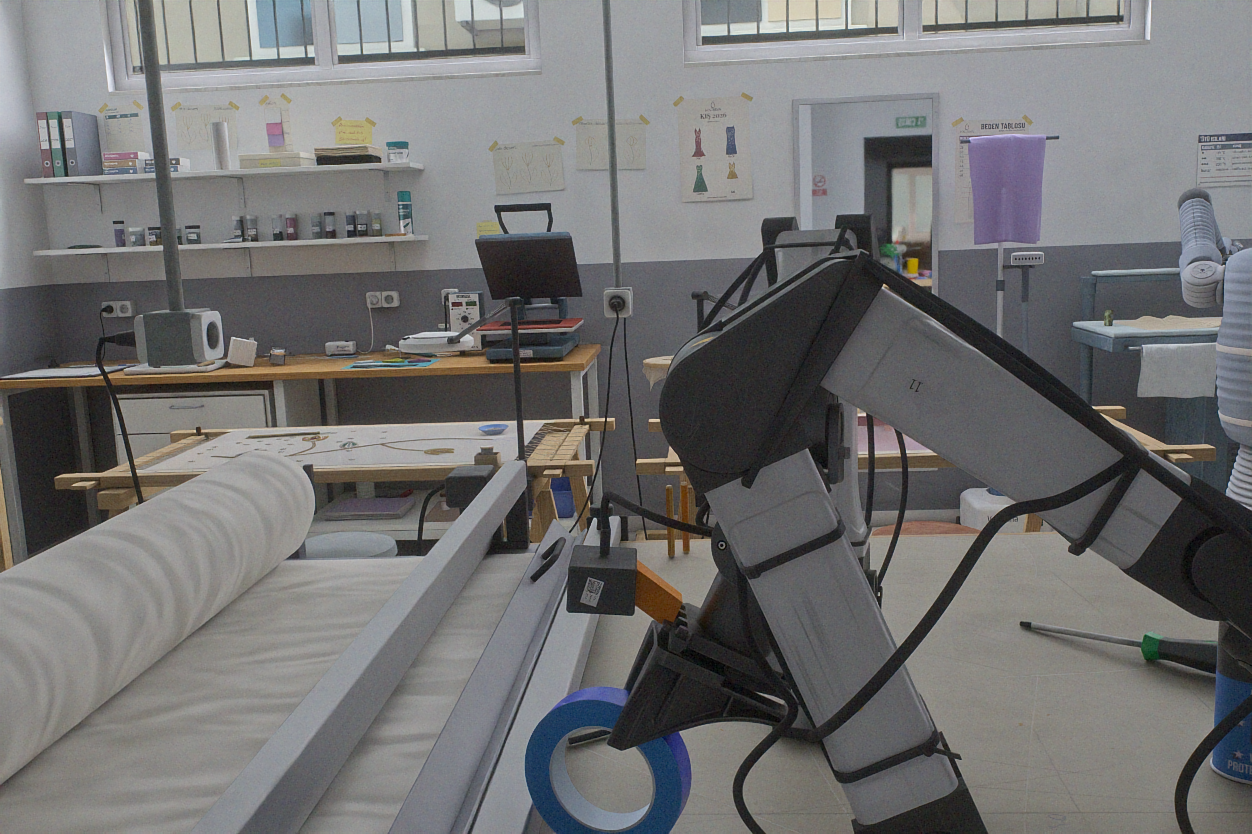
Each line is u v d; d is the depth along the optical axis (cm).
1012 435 55.8
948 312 49.7
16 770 96.0
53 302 512.5
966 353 55.4
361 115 492.4
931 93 473.7
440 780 87.2
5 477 460.8
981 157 450.3
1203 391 413.8
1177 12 464.3
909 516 504.6
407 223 488.5
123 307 510.2
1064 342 488.5
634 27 479.1
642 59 481.0
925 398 55.7
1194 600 55.6
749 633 64.2
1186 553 55.5
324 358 486.7
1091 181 477.1
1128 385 489.7
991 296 487.4
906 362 55.3
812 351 53.3
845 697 58.6
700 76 480.6
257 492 145.4
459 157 492.6
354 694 84.0
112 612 107.3
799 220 485.6
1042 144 448.2
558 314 500.8
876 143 479.2
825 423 76.2
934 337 55.1
